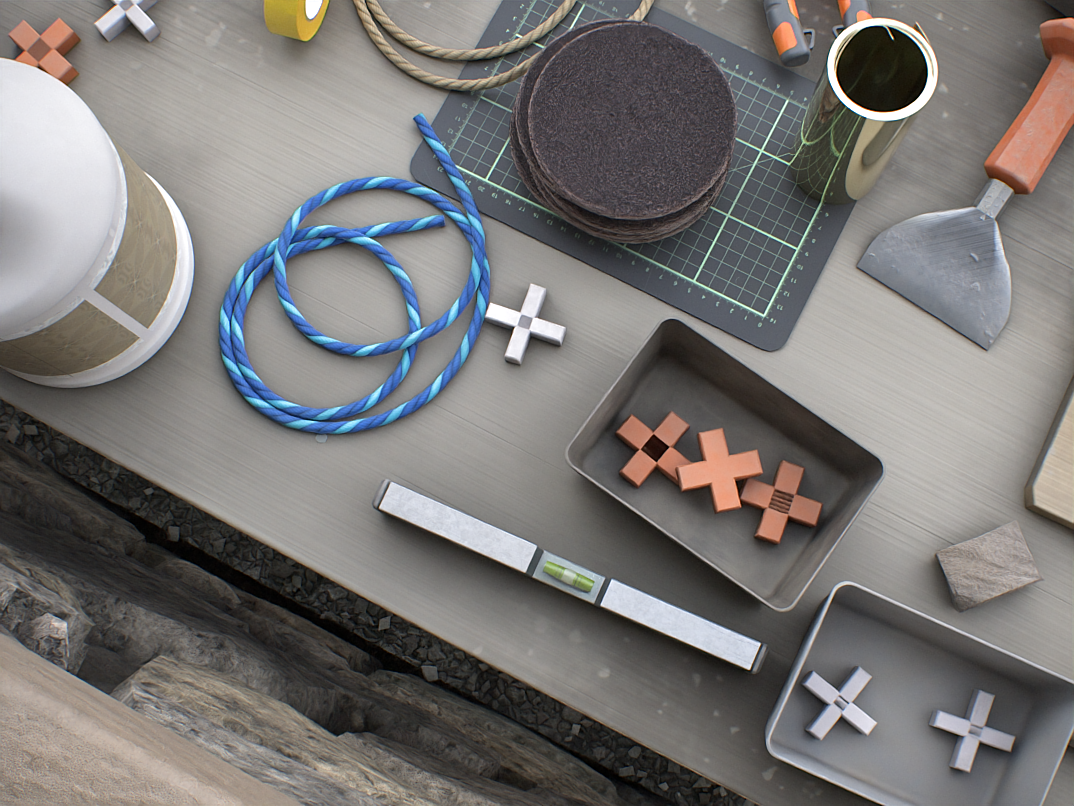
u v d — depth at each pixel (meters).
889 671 0.854
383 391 0.877
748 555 0.866
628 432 0.862
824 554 0.804
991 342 0.886
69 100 0.717
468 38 0.923
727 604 0.863
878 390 0.885
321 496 0.873
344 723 1.115
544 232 0.899
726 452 0.846
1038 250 0.900
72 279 0.716
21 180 0.671
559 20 0.918
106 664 0.928
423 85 0.918
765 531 0.852
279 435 0.880
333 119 0.914
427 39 0.923
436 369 0.887
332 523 0.871
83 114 0.720
